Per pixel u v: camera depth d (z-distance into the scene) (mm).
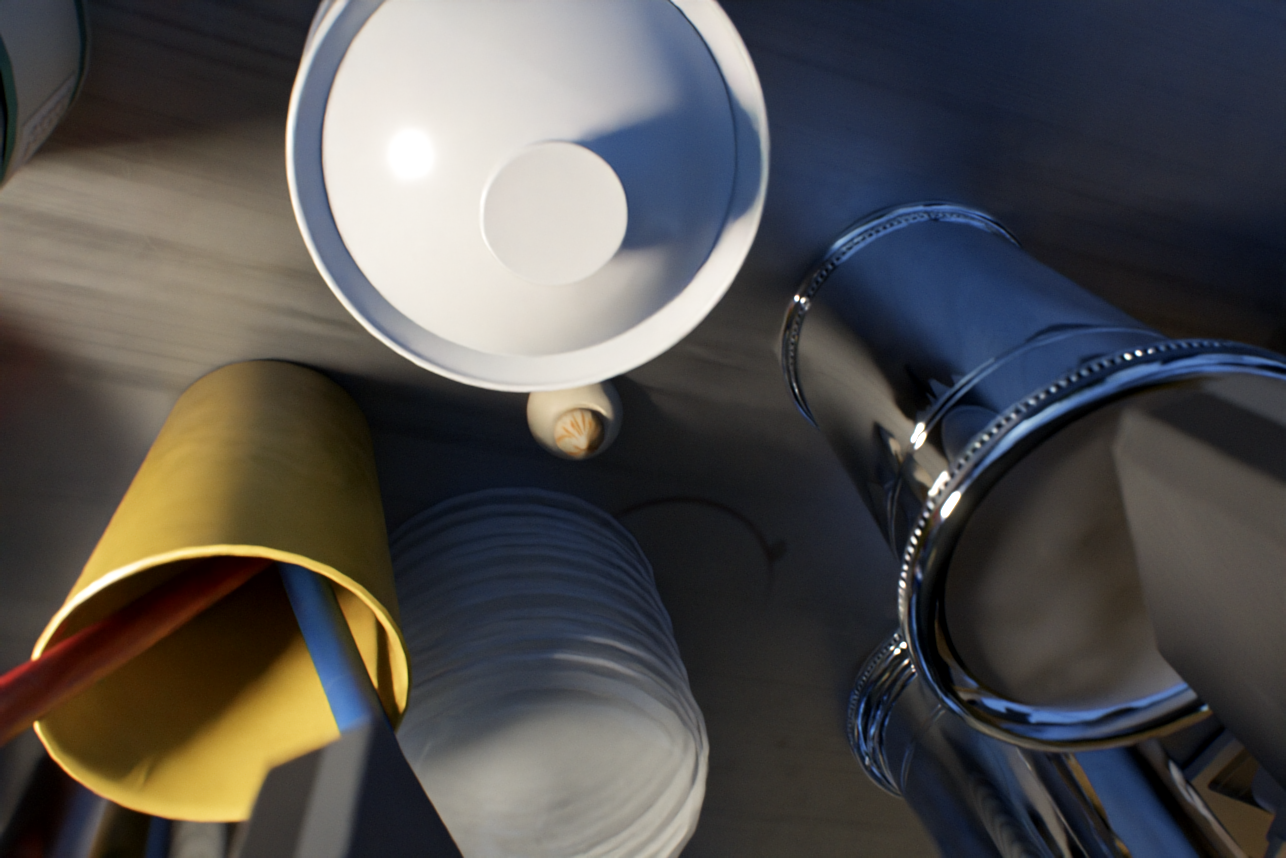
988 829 357
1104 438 234
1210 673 74
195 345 315
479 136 227
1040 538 244
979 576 246
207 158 292
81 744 248
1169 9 323
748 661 410
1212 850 331
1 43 210
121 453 326
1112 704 273
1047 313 265
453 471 349
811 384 329
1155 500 71
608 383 337
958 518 230
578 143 219
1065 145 336
